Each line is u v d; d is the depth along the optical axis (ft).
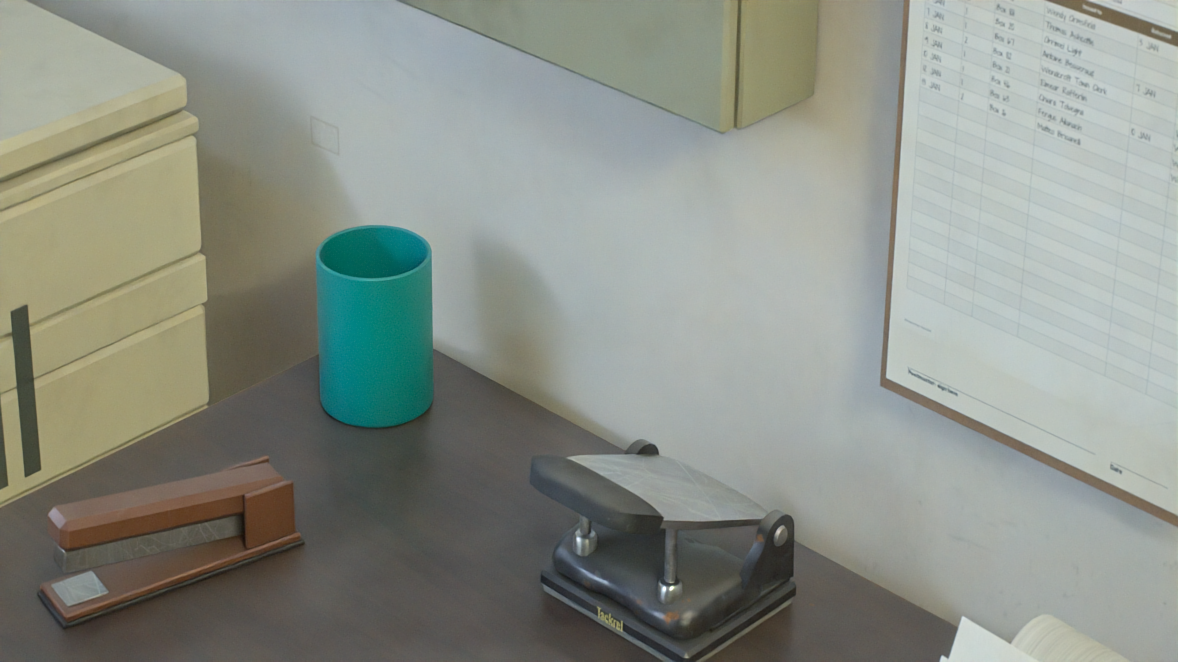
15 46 6.257
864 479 5.279
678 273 5.504
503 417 5.789
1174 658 4.818
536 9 5.154
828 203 5.134
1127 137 4.462
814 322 5.256
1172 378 4.538
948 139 4.758
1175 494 4.606
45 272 5.940
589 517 4.805
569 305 5.788
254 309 6.687
